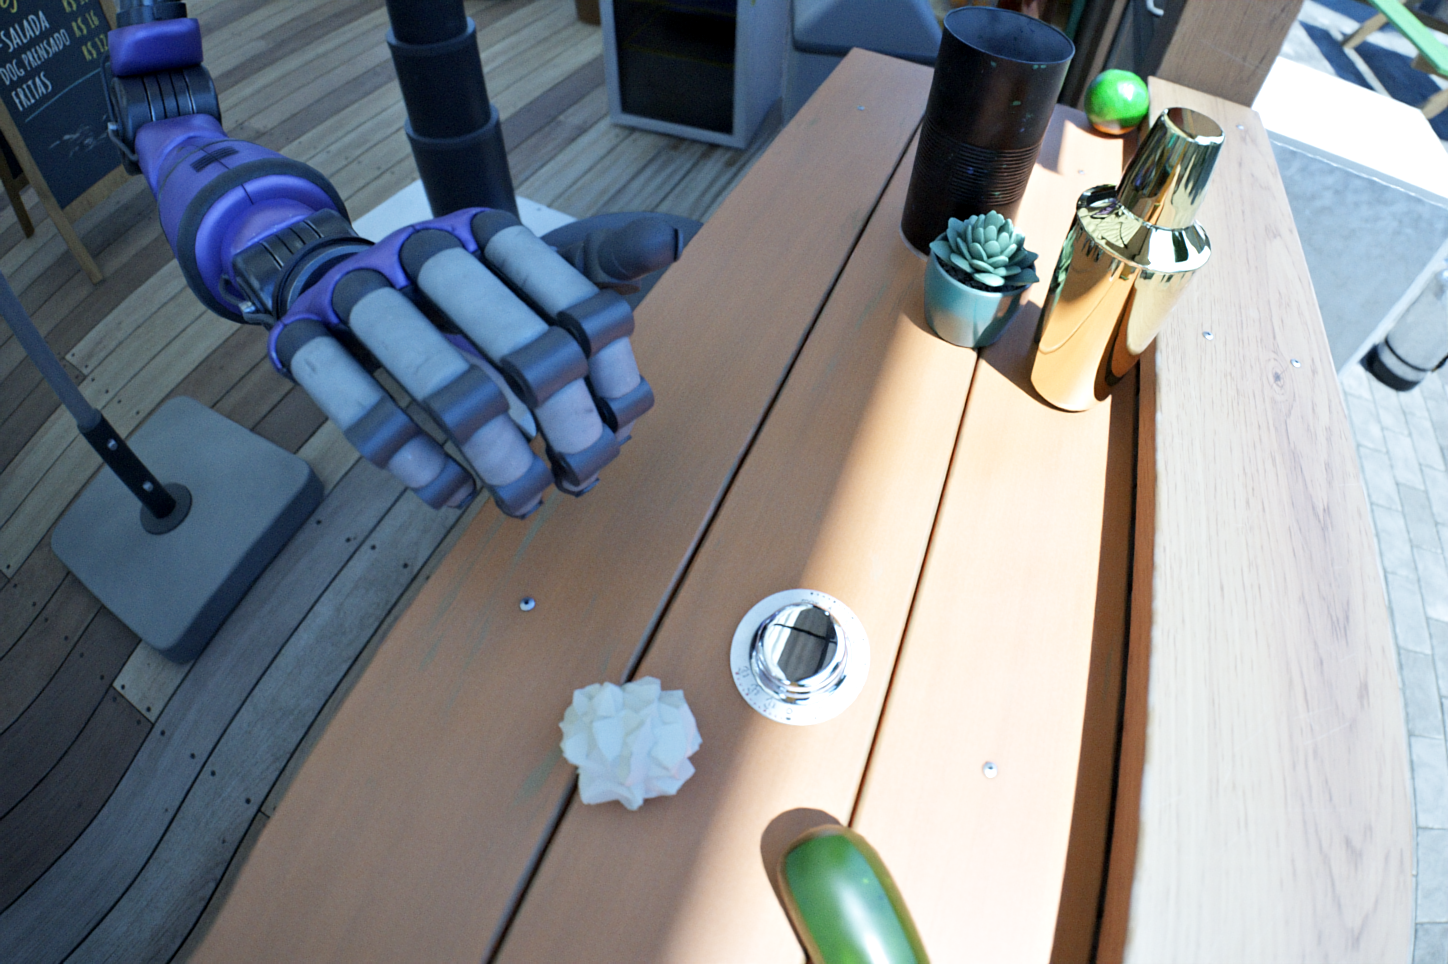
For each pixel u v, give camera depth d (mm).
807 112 777
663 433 454
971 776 336
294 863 241
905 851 306
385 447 278
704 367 499
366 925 233
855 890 255
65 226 1381
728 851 295
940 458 477
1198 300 569
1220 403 488
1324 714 333
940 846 310
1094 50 2193
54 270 1483
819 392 500
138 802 773
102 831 717
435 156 1210
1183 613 367
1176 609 368
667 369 492
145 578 997
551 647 346
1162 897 264
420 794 282
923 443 483
